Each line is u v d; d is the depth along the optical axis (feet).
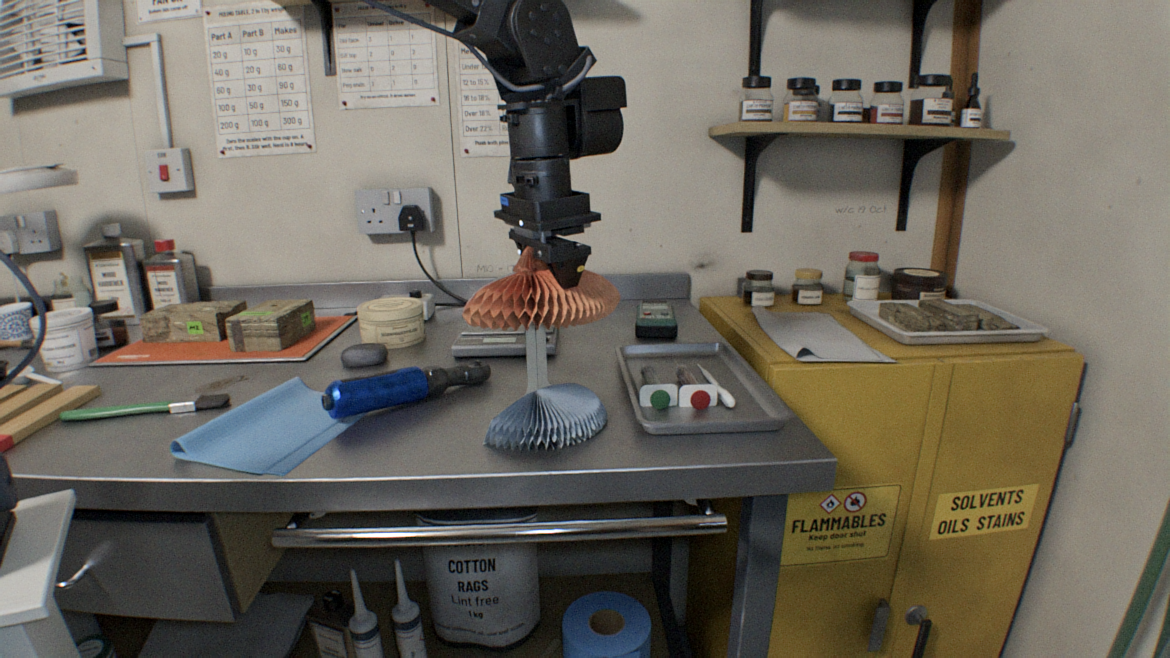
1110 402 2.762
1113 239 2.712
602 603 3.474
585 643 3.174
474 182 3.849
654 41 3.655
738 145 3.867
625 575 4.613
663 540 4.419
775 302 3.941
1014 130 3.384
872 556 3.095
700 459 1.907
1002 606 3.285
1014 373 2.825
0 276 3.820
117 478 1.785
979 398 2.853
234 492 1.813
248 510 1.834
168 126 3.596
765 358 2.855
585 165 3.855
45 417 2.146
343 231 3.894
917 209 4.050
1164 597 2.318
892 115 3.333
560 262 1.749
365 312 3.039
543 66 1.660
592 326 3.446
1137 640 2.448
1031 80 3.194
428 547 3.767
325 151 3.740
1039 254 3.253
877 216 4.051
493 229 3.944
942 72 3.782
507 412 2.062
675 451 1.962
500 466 1.884
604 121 1.834
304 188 3.799
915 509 3.012
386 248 3.943
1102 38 2.624
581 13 3.585
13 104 3.481
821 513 2.991
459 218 3.911
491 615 3.787
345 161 3.766
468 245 3.965
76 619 3.531
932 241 4.123
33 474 1.774
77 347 2.808
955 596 3.228
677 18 3.620
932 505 3.024
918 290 3.746
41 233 3.635
